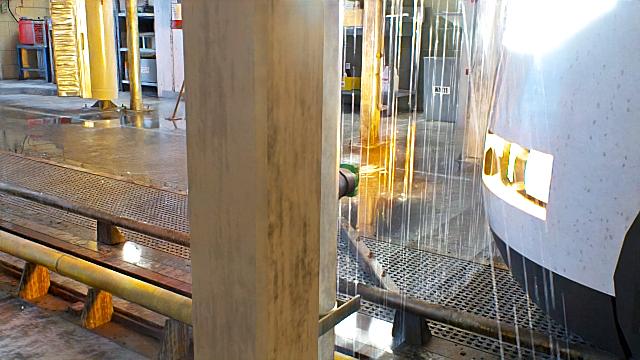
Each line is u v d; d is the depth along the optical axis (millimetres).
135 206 2679
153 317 1654
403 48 6081
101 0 5452
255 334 457
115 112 5582
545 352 1332
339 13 520
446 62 5255
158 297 1488
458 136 4620
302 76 445
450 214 2637
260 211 433
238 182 437
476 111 3529
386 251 2185
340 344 1529
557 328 1636
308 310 500
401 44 6086
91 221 2462
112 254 2105
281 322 470
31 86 7807
